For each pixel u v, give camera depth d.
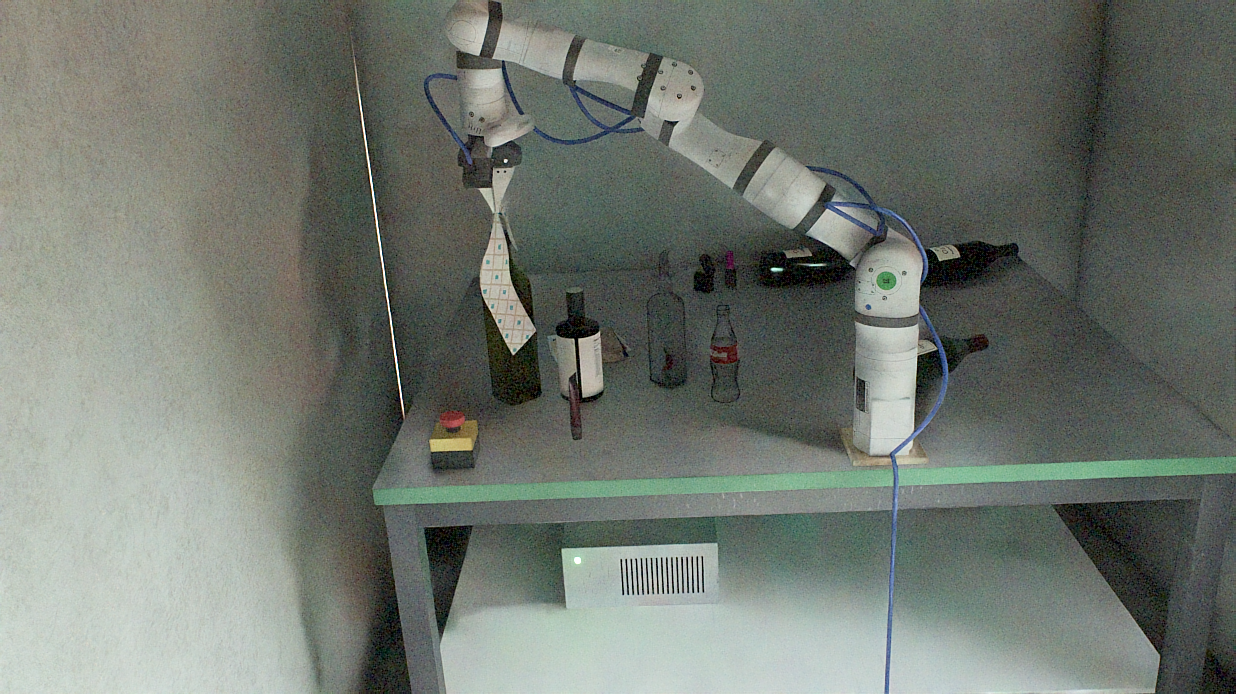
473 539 2.417
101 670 1.144
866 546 2.298
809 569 2.228
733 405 1.877
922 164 2.667
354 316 2.389
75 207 1.149
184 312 1.428
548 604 2.165
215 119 1.589
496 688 1.931
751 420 1.816
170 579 1.333
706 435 1.772
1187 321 2.266
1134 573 2.534
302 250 2.007
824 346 2.113
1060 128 2.642
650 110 1.578
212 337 1.524
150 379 1.310
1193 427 1.700
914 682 1.881
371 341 2.545
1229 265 2.101
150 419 1.303
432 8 2.507
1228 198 2.091
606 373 2.047
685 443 1.749
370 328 2.542
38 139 1.081
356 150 2.510
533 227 2.703
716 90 2.590
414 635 1.774
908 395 1.620
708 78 2.579
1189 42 2.194
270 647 1.691
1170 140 2.289
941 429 1.744
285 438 1.833
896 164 2.666
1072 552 2.232
